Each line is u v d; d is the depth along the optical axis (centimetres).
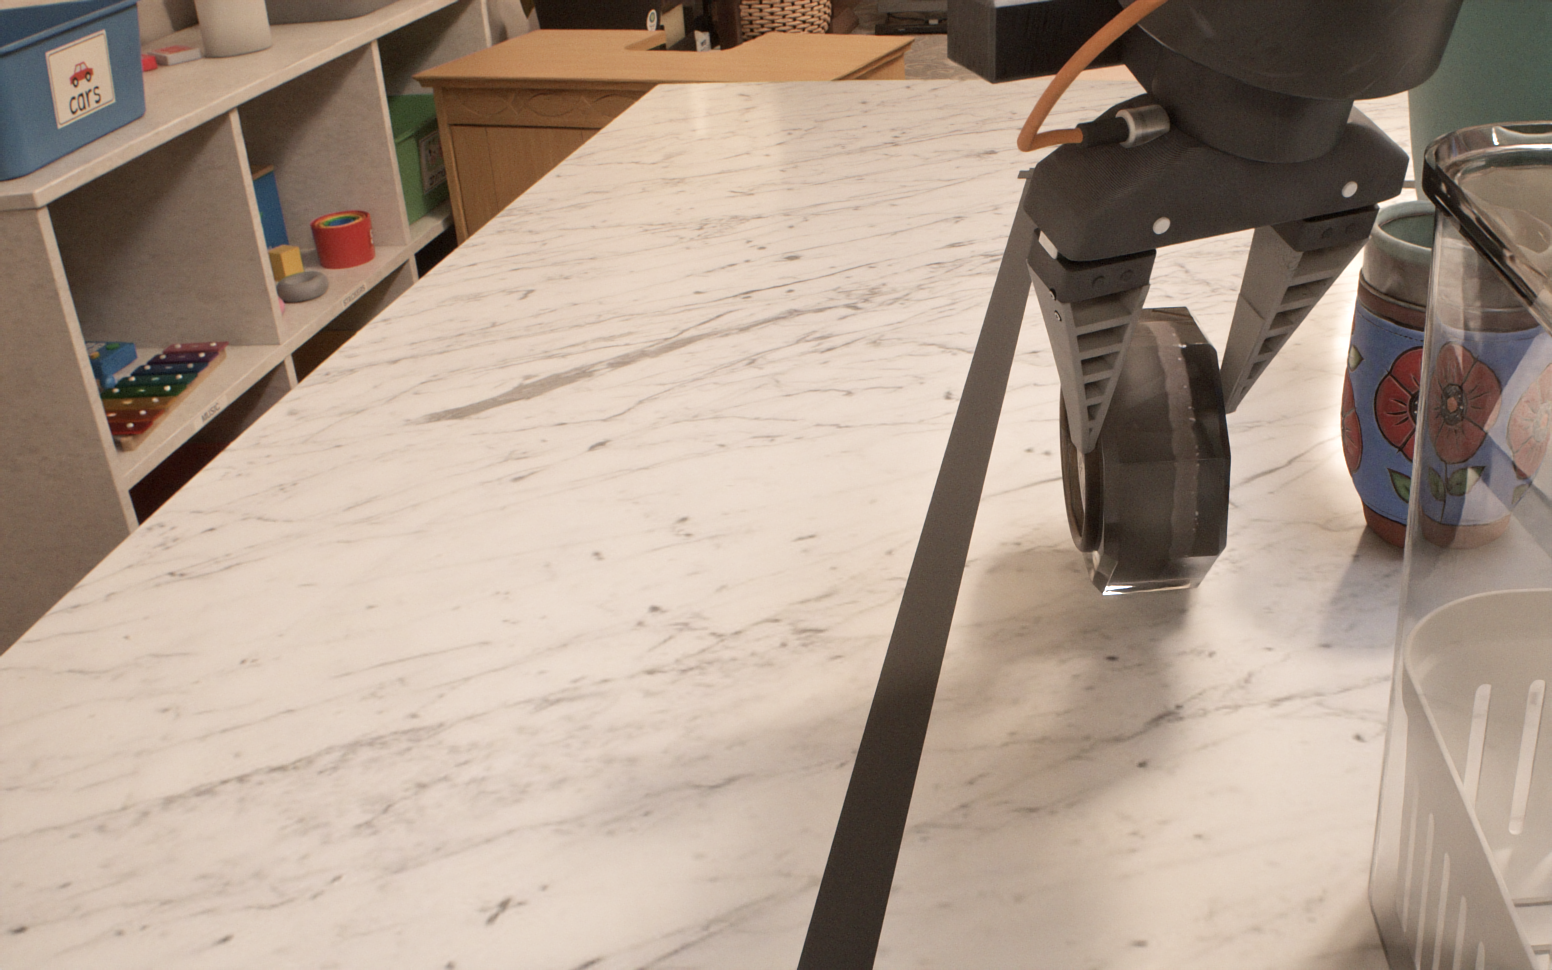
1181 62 44.6
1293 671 56.7
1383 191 51.1
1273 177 47.8
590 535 65.9
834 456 72.0
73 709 55.0
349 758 52.5
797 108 130.4
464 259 98.0
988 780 51.4
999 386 78.7
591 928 45.4
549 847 48.5
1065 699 55.3
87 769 51.8
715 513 67.4
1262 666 57.0
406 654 58.1
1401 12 40.1
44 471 155.2
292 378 191.2
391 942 44.8
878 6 536.3
